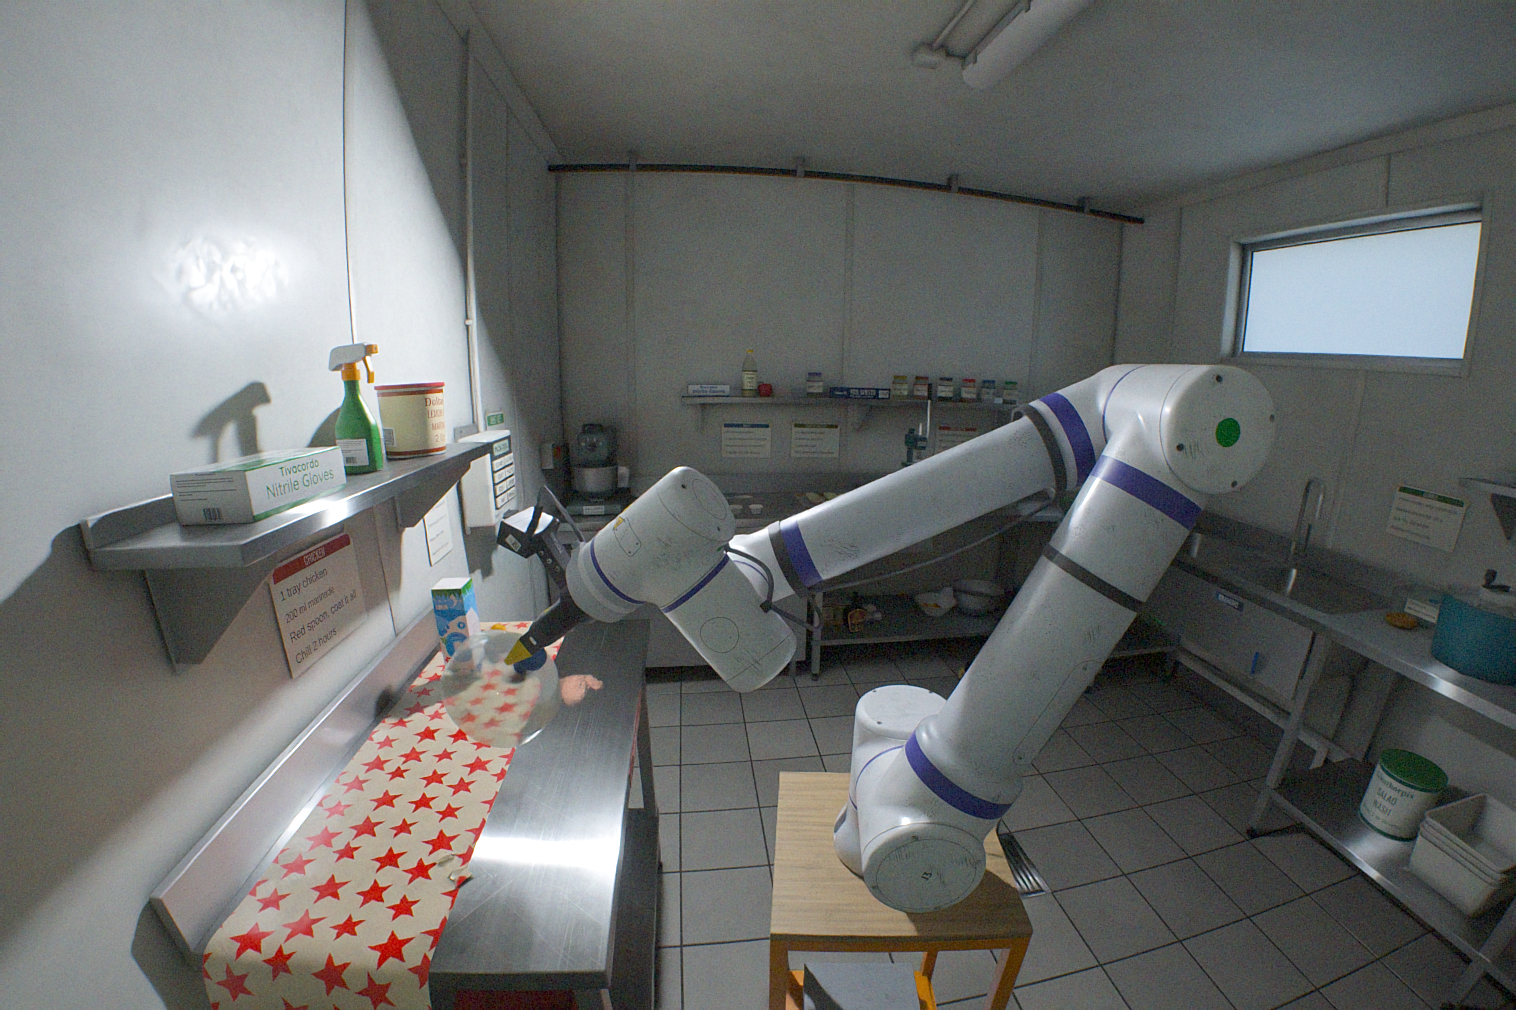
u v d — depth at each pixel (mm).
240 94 669
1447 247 1598
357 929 637
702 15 1512
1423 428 1715
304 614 926
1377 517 1925
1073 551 620
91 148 452
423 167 1331
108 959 456
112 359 526
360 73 978
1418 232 1694
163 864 563
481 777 970
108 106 460
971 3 1360
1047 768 2402
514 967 627
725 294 3120
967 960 1533
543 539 690
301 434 928
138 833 534
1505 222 1325
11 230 380
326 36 844
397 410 1081
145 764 562
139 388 570
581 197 2856
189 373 654
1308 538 2176
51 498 456
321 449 754
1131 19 1346
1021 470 721
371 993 585
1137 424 588
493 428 2012
